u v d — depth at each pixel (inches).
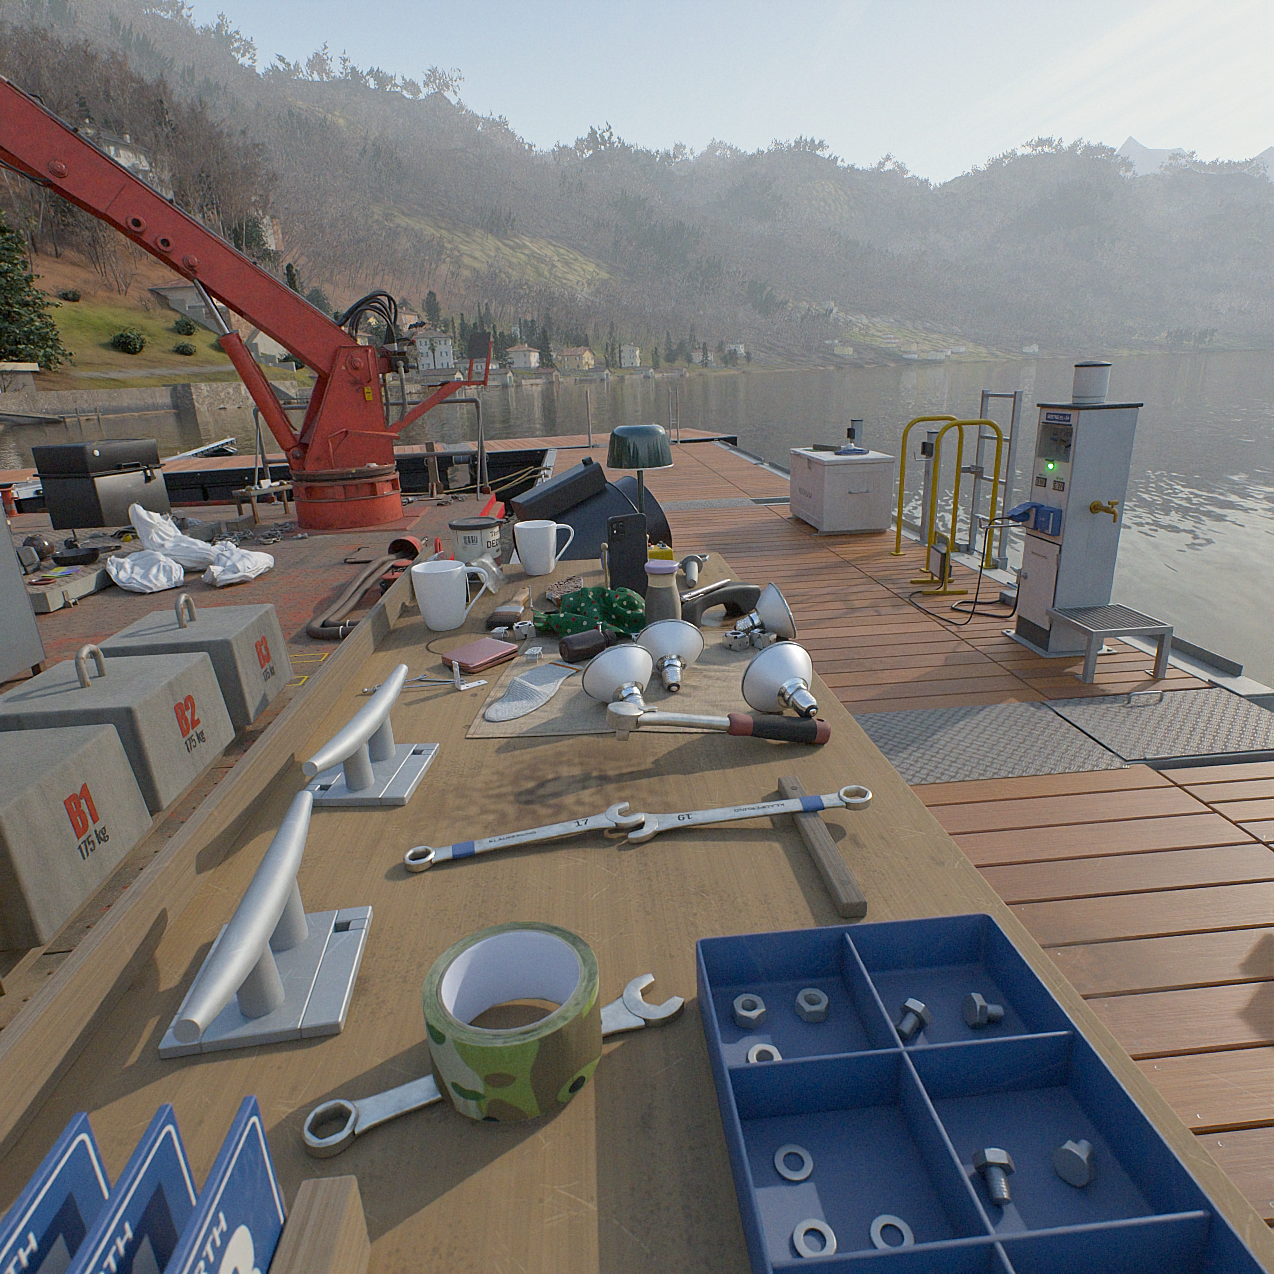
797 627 151.50
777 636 48.63
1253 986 61.76
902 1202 15.39
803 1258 13.09
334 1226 13.58
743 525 252.82
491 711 38.83
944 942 21.02
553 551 65.82
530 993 20.61
